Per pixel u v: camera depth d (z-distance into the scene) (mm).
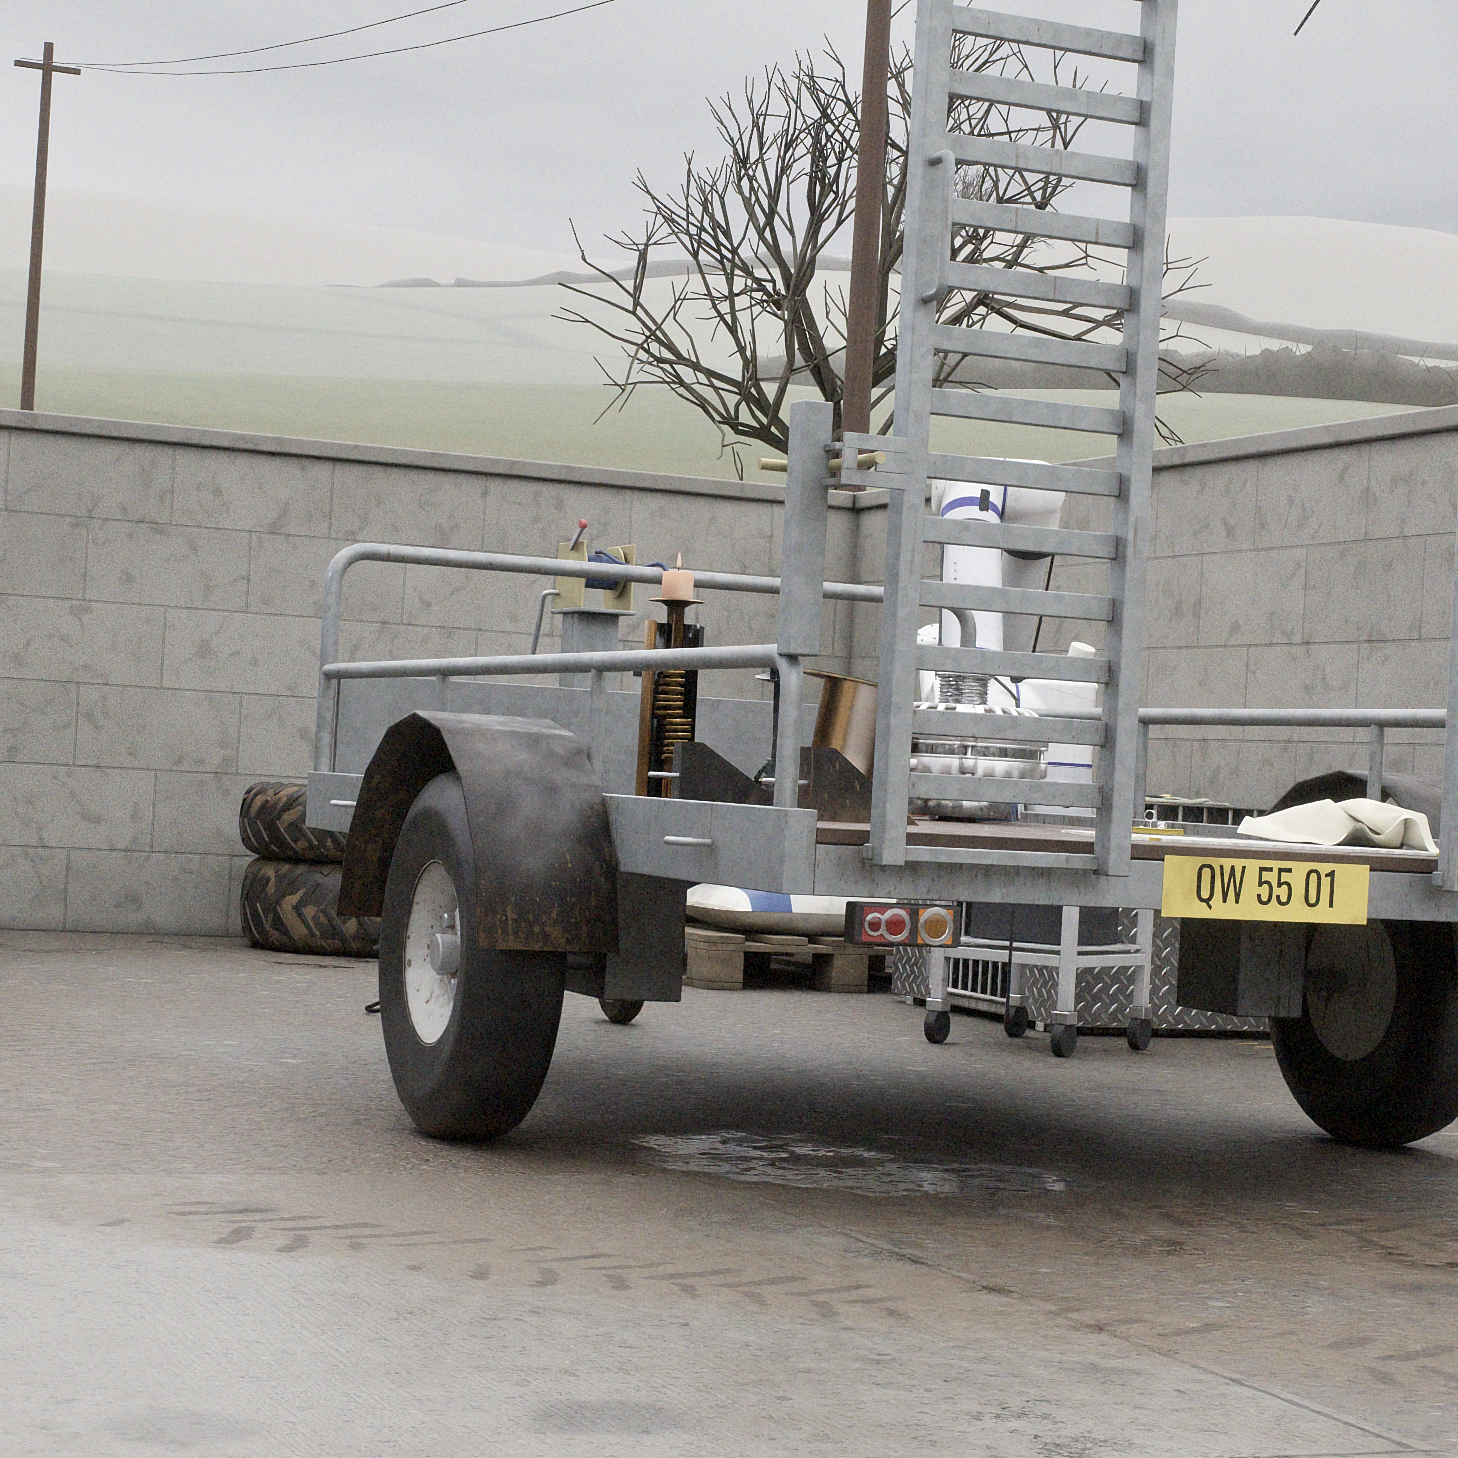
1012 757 5051
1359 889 3868
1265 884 3813
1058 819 5572
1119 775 3655
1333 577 6902
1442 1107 4702
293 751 8559
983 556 6539
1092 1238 3637
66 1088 4587
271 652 8532
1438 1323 3168
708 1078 5298
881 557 9066
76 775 8323
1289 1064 4966
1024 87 3621
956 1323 3004
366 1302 2933
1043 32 3630
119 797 8370
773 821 3589
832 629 9207
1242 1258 3546
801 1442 2422
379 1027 5928
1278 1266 3500
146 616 8393
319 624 8585
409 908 4360
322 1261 3155
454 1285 3056
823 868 3575
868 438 3520
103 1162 3803
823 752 4165
